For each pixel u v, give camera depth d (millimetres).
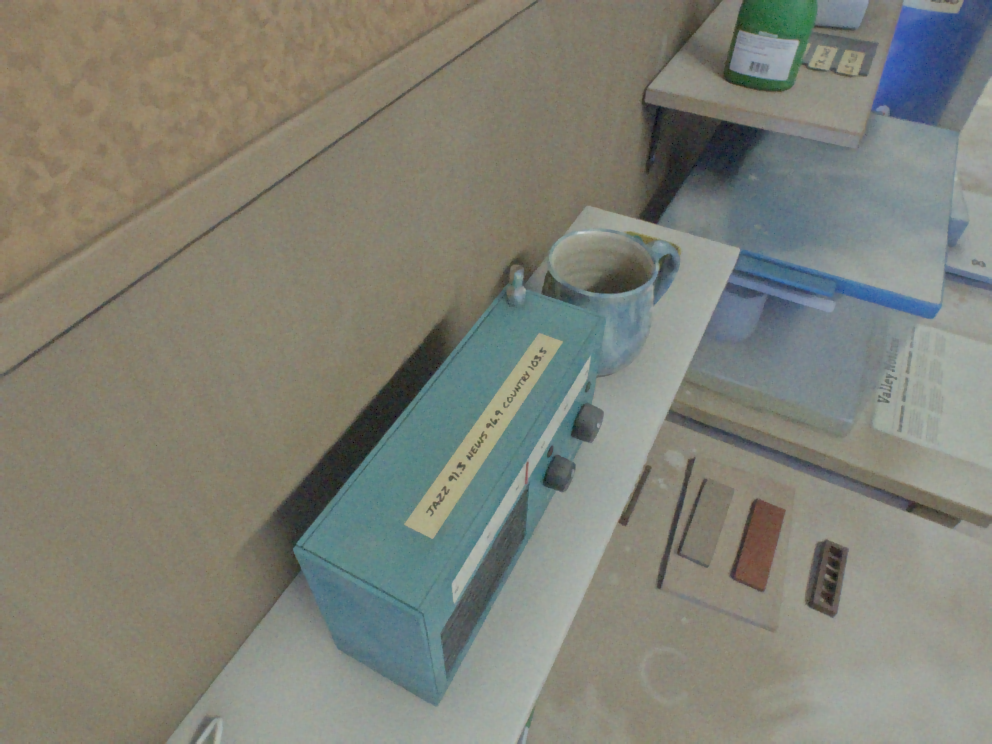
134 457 272
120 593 292
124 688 317
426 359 494
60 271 199
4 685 253
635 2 638
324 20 265
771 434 989
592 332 405
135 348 253
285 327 331
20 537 237
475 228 491
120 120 204
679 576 767
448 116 401
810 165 993
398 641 320
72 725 294
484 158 464
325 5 263
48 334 203
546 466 409
